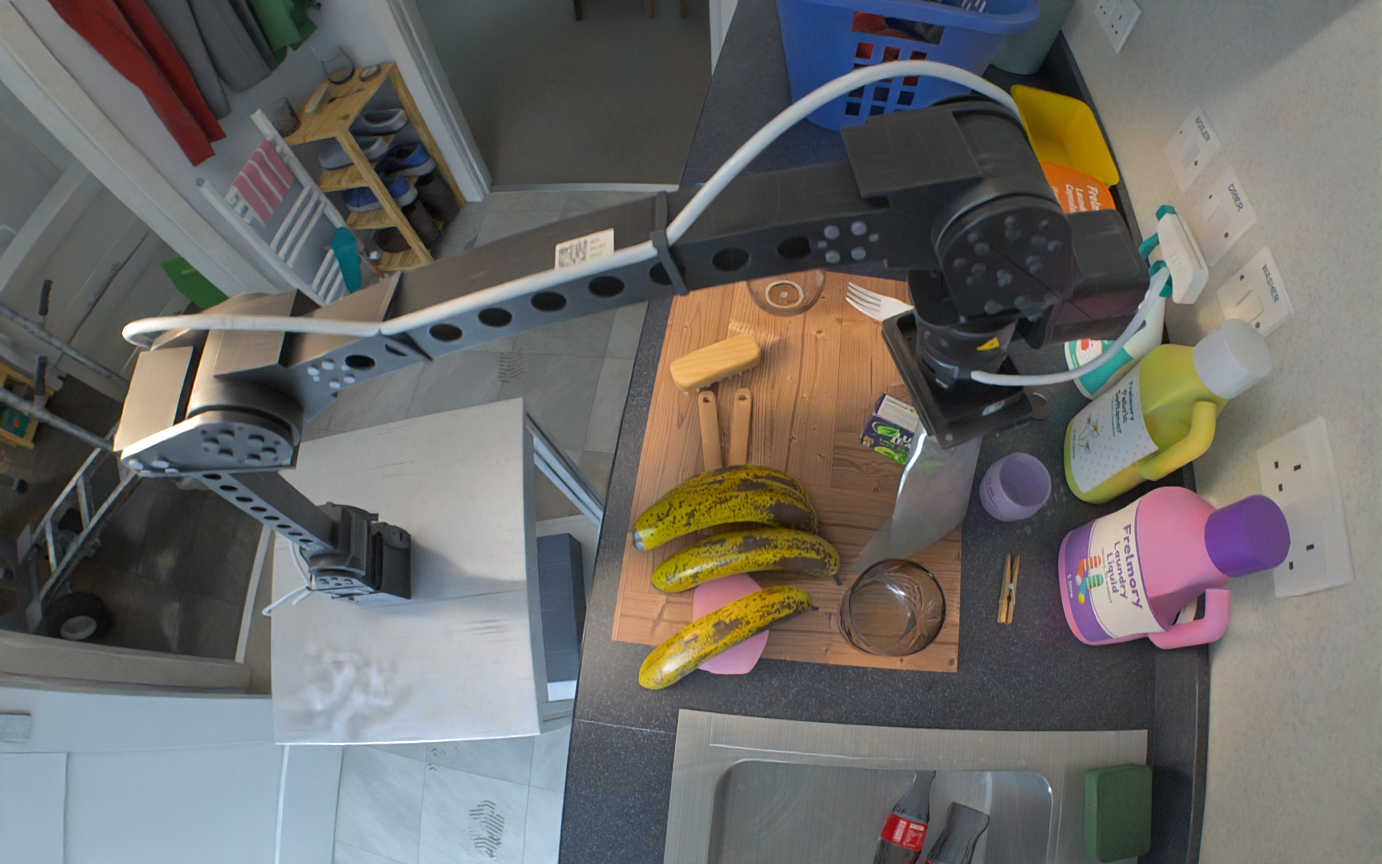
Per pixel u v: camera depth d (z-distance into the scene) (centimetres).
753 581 52.6
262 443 23.6
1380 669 28.1
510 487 74.4
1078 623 53.0
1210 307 50.9
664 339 62.3
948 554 56.8
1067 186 61.1
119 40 46.8
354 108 111.1
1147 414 45.5
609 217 21.8
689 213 19.4
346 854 119.7
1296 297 38.3
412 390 158.3
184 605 134.7
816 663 53.6
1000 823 59.6
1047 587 56.5
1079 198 60.6
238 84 83.0
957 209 19.8
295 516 42.4
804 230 21.1
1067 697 53.4
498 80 204.0
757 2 85.9
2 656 52.4
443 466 74.9
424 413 156.3
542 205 180.3
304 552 50.8
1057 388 63.3
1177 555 38.6
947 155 19.2
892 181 19.4
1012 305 24.9
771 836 61.5
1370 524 30.8
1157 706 52.7
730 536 49.5
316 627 67.4
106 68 51.1
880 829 62.1
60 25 35.2
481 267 22.0
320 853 113.4
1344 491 33.6
